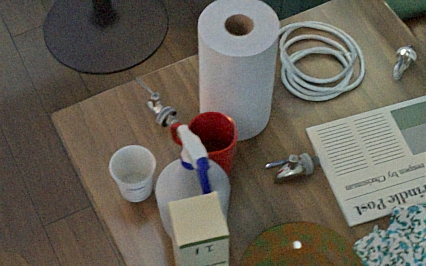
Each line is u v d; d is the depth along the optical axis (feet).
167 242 3.805
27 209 6.632
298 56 4.453
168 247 3.789
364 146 4.098
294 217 3.881
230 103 3.849
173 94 4.334
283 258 3.733
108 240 6.460
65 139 4.171
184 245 3.089
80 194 6.719
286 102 4.294
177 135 4.174
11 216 6.592
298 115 4.243
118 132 4.187
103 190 3.978
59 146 7.011
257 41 3.570
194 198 3.215
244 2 3.715
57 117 4.248
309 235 3.762
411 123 4.183
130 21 7.783
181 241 3.087
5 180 6.803
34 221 6.565
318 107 4.277
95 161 4.080
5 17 7.951
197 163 3.133
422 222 3.809
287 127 4.200
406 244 3.705
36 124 7.154
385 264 3.703
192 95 4.329
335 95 4.299
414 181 3.969
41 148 6.999
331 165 4.031
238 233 3.831
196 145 3.198
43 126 7.140
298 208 3.910
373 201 3.903
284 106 4.282
